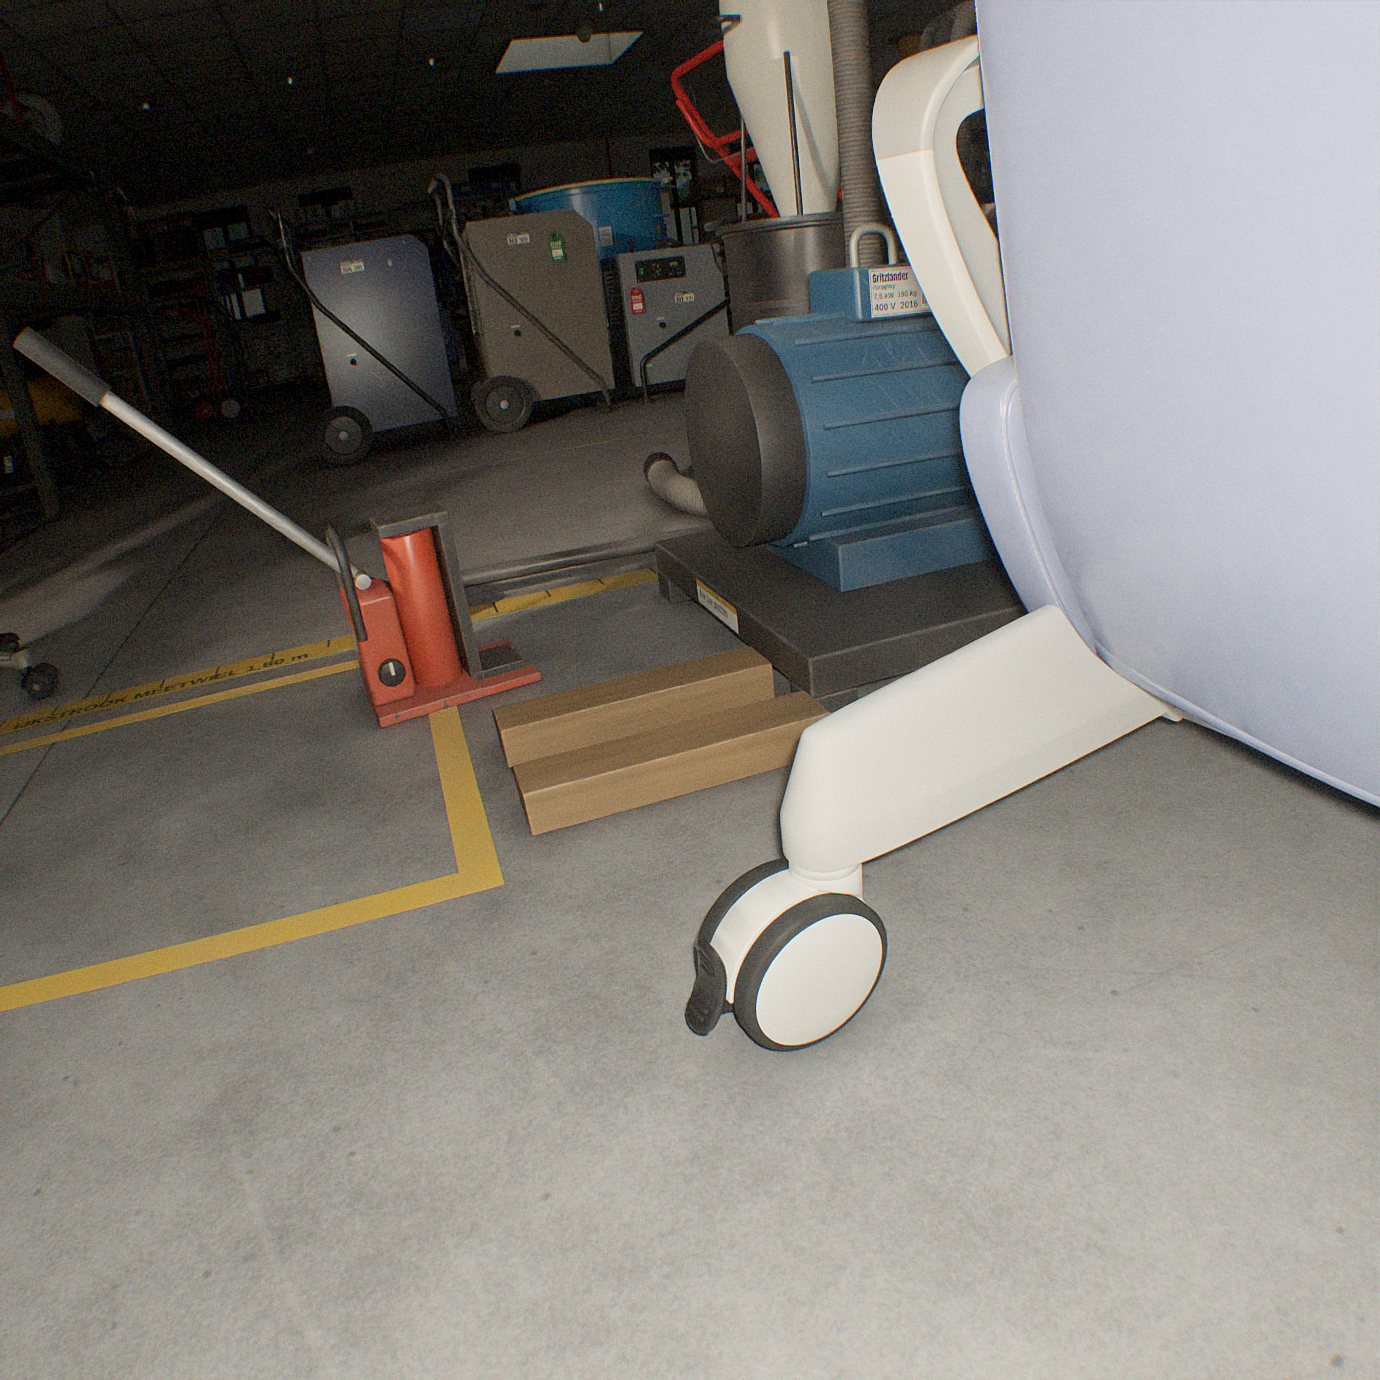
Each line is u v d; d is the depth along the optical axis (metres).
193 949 0.808
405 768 1.103
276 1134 0.601
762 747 0.980
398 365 3.615
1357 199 0.303
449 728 1.191
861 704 0.596
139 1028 0.712
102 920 0.864
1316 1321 0.387
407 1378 0.434
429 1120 0.605
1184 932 0.675
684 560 1.421
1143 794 0.856
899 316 1.151
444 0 5.533
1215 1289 0.418
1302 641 0.437
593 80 8.574
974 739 0.620
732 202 12.945
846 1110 0.576
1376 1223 0.426
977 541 1.238
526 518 2.255
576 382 3.871
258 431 5.879
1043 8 0.395
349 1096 0.631
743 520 1.196
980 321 0.594
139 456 5.626
